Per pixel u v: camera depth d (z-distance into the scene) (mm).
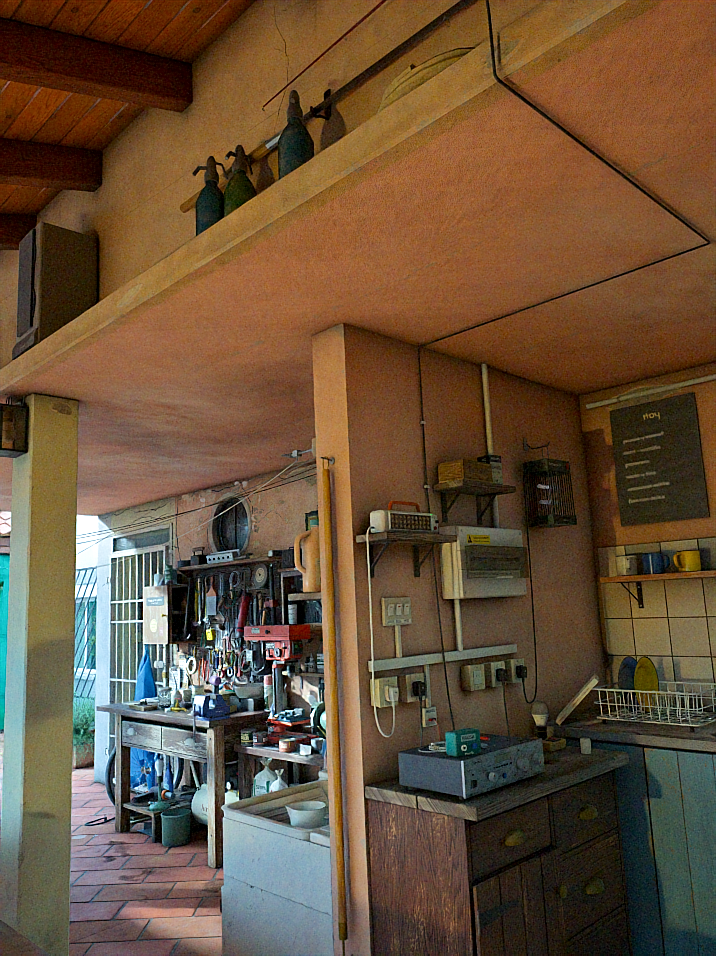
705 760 2306
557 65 1265
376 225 1773
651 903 2387
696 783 2319
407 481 2475
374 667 2221
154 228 2626
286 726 4192
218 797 4106
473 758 1954
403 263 1978
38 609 2847
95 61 2273
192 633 5422
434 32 1737
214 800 4088
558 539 3076
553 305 2310
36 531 2886
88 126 2781
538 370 2969
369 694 2214
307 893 2284
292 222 1740
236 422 3581
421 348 2633
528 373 3003
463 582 2463
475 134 1443
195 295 2121
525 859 2048
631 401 3199
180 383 2931
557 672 2924
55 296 2776
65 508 2979
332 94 1901
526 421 3040
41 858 2723
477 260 1980
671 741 2374
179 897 3650
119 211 2836
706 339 2689
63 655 2887
